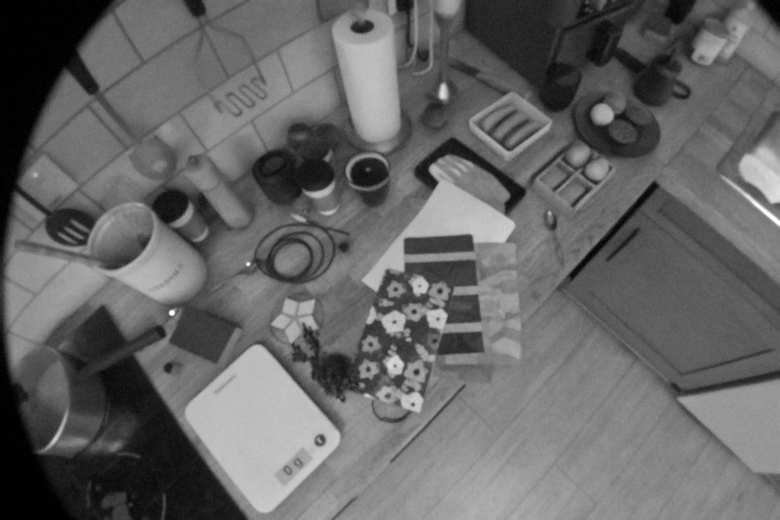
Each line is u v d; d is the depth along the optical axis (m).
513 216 0.729
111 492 0.531
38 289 0.547
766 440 1.110
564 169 0.744
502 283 0.676
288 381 0.594
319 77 0.723
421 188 0.748
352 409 0.598
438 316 0.649
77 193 0.512
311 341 0.501
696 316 1.063
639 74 0.886
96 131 0.476
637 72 0.884
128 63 0.448
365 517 1.326
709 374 1.175
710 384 1.204
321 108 0.785
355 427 0.588
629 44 0.929
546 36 0.733
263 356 0.607
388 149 0.768
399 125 0.773
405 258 0.688
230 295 0.662
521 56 0.824
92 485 0.532
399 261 0.687
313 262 0.687
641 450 1.420
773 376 0.944
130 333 0.632
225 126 0.645
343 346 0.633
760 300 0.840
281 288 0.668
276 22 0.574
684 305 1.072
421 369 0.619
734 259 0.836
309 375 0.615
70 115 0.428
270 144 0.753
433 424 1.448
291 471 0.546
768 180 0.993
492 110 0.808
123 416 0.576
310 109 0.765
